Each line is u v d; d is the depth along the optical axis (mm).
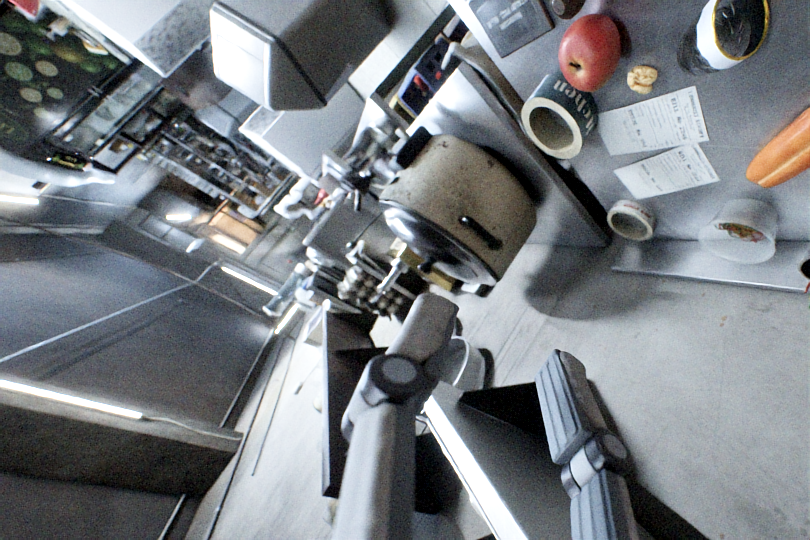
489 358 824
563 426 87
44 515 1758
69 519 1804
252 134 2419
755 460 357
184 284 5815
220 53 1415
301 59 1455
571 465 81
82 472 2002
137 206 5922
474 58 815
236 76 1441
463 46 844
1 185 3424
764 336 419
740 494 350
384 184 1724
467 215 592
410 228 608
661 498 398
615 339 582
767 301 440
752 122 339
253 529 1302
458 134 661
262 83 1417
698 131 380
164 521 2073
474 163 600
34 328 2906
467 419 381
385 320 1667
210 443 2365
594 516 66
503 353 794
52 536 1698
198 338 4382
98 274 4408
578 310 693
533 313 801
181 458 2255
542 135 489
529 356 720
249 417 2966
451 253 618
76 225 4863
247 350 4884
